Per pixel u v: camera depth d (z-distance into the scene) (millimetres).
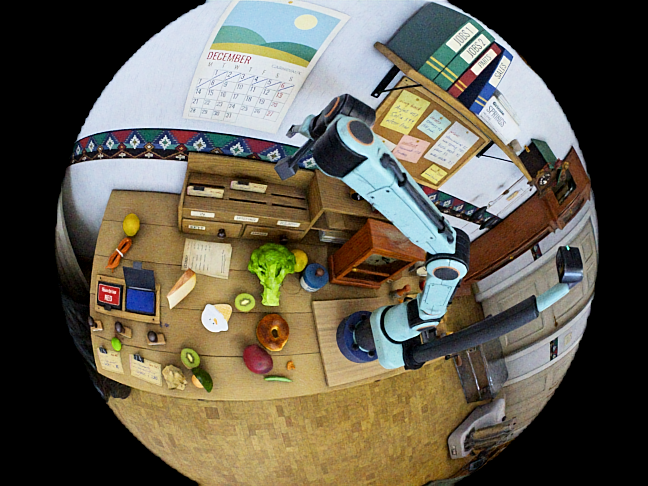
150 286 576
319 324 780
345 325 766
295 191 838
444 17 247
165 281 628
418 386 1692
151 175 665
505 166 894
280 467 981
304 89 549
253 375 625
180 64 374
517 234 1247
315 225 840
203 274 699
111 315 479
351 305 866
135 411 733
